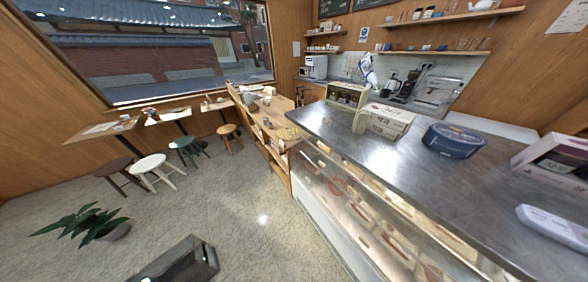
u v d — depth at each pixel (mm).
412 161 438
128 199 1496
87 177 1765
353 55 2365
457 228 278
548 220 267
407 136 559
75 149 1642
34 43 1211
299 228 1232
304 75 3033
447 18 1256
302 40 2900
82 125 1592
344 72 2640
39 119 1401
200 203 1445
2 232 1238
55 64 1316
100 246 1139
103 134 1412
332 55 2718
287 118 774
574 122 969
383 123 543
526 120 1261
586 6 920
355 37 2234
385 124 538
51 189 1619
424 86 1539
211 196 1512
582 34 960
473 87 1440
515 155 454
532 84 1174
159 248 1122
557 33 1022
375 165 425
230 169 1848
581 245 236
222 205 1423
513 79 1237
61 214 1368
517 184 360
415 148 493
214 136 2554
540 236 262
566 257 236
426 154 465
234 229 1232
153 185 1647
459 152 429
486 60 1314
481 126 1262
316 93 2733
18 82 1249
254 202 1446
